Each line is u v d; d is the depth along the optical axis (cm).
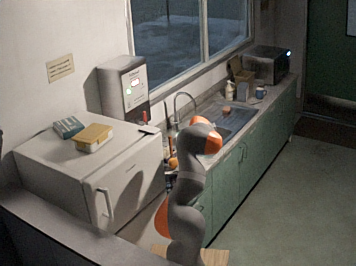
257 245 318.4
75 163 179.4
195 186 180.2
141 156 192.6
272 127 383.0
